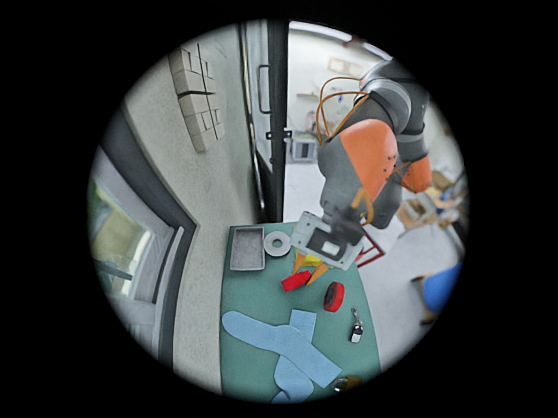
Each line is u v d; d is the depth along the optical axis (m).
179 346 0.079
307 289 0.272
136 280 0.087
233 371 0.124
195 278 0.180
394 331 0.530
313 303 0.246
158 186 0.126
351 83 1.539
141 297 0.083
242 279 0.290
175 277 0.139
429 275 0.738
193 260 0.187
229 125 0.406
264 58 0.250
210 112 0.203
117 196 0.074
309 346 0.169
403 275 0.902
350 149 0.151
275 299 0.257
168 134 0.123
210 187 0.285
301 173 2.279
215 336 0.173
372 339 0.154
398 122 0.135
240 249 0.348
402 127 0.143
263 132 0.595
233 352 0.159
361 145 0.137
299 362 0.143
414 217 1.166
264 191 1.257
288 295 0.263
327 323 0.207
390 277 0.928
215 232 0.299
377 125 0.119
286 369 0.133
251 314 0.229
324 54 1.114
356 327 0.181
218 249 0.304
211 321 0.183
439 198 0.692
